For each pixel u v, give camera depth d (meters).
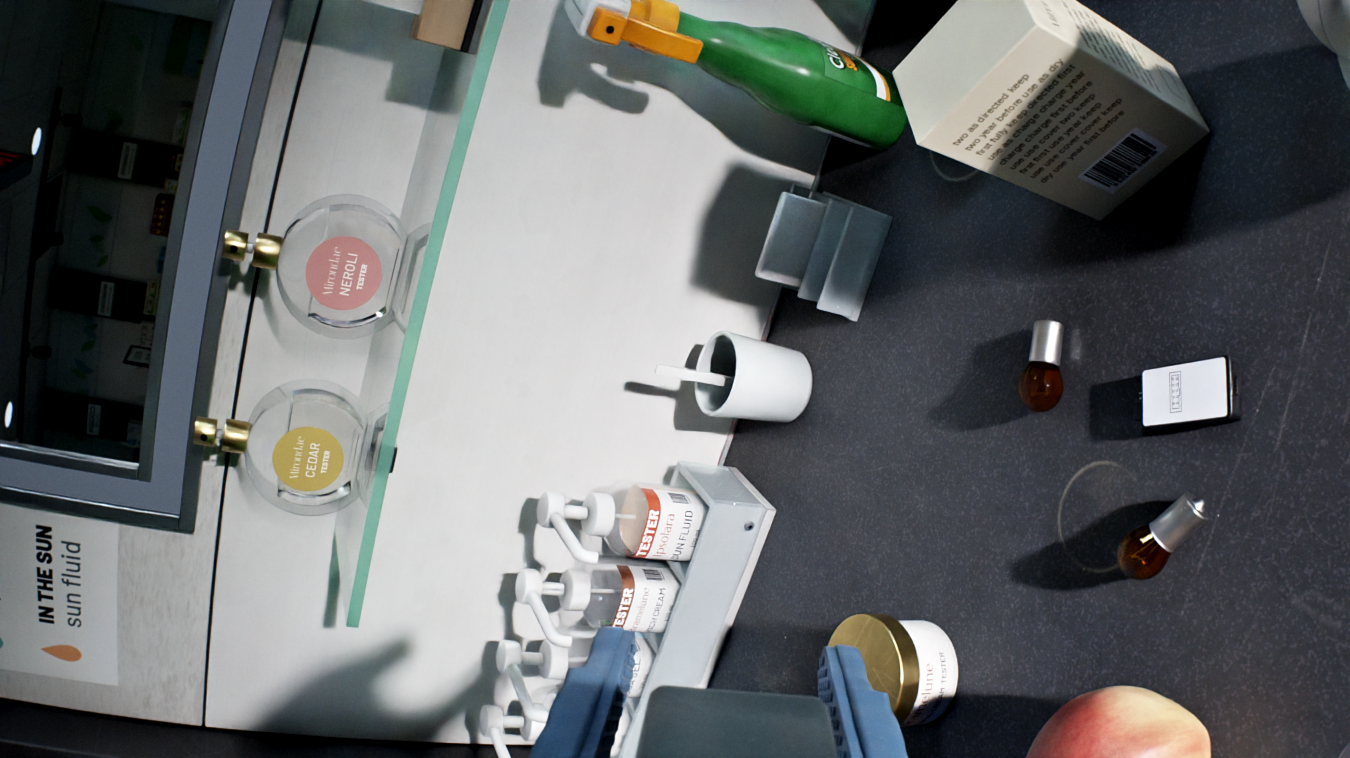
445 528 0.641
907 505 0.512
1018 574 0.428
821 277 0.603
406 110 0.533
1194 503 0.334
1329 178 0.303
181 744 0.598
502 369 0.615
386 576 0.637
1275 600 0.300
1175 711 0.295
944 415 0.498
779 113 0.551
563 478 0.662
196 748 0.601
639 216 0.613
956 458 0.483
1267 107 0.333
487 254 0.583
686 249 0.634
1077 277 0.426
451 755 0.701
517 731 0.732
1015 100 0.342
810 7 0.603
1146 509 0.368
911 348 0.533
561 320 0.618
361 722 0.673
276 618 0.616
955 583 0.466
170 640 0.590
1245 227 0.341
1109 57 0.332
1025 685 0.408
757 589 0.633
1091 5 0.434
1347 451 0.284
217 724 0.627
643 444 0.676
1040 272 0.449
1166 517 0.341
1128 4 0.411
